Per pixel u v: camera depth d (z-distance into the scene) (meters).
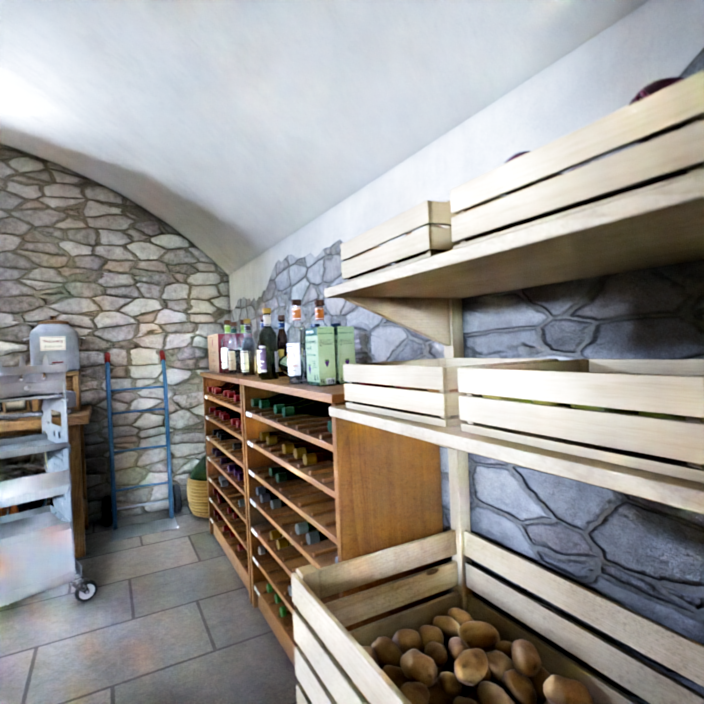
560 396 0.563
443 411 0.768
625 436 0.492
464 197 0.692
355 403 1.039
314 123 1.572
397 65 1.204
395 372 0.884
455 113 1.213
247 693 1.505
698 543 0.773
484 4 0.966
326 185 1.824
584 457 0.540
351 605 1.092
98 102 2.126
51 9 1.624
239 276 3.268
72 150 2.742
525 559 1.066
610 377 0.504
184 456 3.383
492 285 0.979
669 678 0.794
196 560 2.481
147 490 3.264
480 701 0.903
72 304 3.057
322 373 1.444
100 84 1.978
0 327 2.874
